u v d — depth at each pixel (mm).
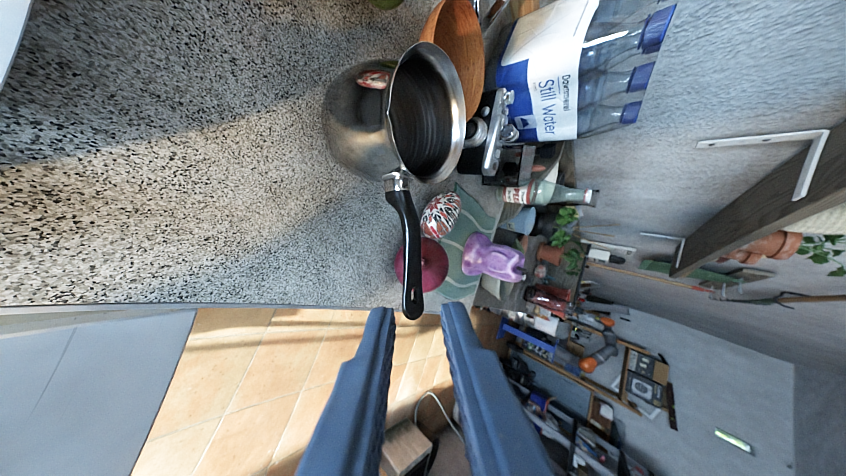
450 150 229
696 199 869
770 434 3527
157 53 152
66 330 172
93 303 154
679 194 867
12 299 139
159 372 205
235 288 198
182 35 157
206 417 1012
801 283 1286
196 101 164
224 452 1094
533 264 1233
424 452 1927
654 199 934
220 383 1015
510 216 656
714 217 905
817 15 423
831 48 455
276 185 205
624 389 3791
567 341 4690
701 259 905
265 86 188
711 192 819
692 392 3837
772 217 605
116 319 184
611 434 3849
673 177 795
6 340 162
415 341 2082
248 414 1126
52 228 140
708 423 3725
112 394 192
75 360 178
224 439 1080
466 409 62
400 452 1830
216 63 168
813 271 1145
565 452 3573
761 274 1253
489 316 3533
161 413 913
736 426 3631
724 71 500
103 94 142
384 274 328
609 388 4240
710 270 1458
